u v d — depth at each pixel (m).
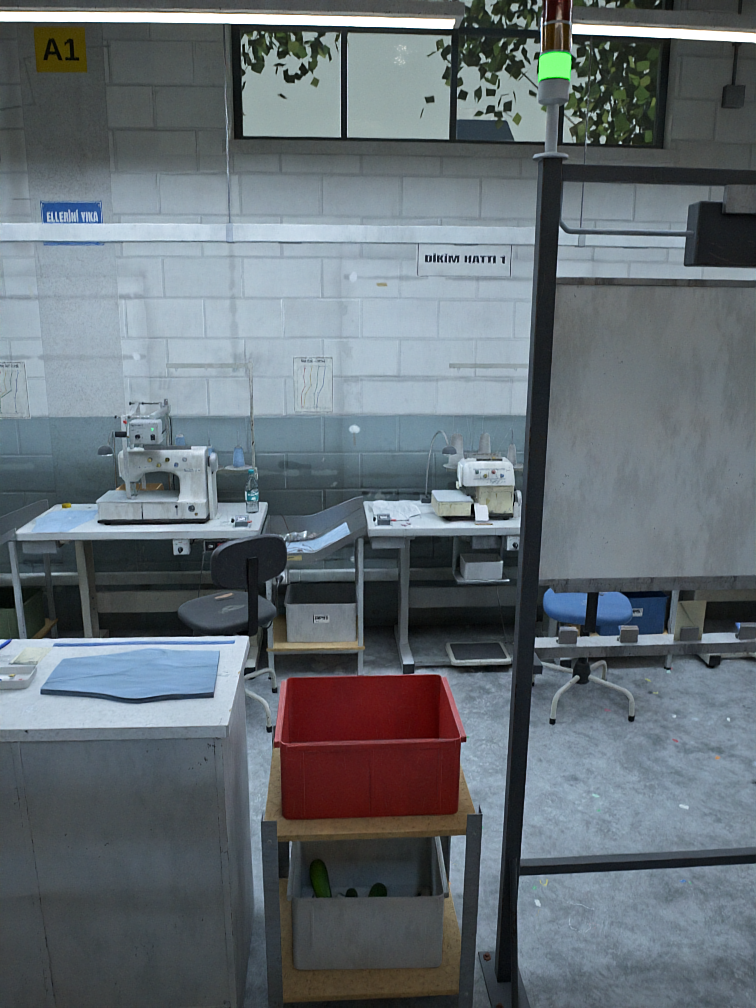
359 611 3.668
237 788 1.908
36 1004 1.793
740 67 3.774
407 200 3.838
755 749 3.122
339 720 2.076
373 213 3.844
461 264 3.925
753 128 3.850
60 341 3.898
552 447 1.669
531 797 2.812
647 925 2.205
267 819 1.770
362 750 1.729
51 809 1.667
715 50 3.748
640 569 1.751
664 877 2.399
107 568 4.205
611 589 1.755
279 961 1.798
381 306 3.957
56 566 4.187
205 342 3.946
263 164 3.756
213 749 1.655
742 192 1.555
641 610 3.816
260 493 4.157
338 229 3.215
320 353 3.997
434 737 2.106
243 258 3.860
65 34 3.557
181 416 4.034
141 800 1.675
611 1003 1.946
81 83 3.614
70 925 1.744
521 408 4.130
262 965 2.064
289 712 2.055
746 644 1.902
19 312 3.854
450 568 4.305
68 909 1.733
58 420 3.994
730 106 3.782
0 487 4.064
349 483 4.174
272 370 4.003
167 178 3.745
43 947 1.750
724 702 3.511
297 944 1.884
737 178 1.547
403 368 4.040
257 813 2.714
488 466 3.667
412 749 1.739
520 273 3.958
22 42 3.554
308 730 2.078
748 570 1.768
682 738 3.209
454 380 4.072
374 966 1.906
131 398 3.996
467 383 4.080
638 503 1.712
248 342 3.960
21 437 4.007
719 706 3.475
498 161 3.818
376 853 2.162
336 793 1.755
